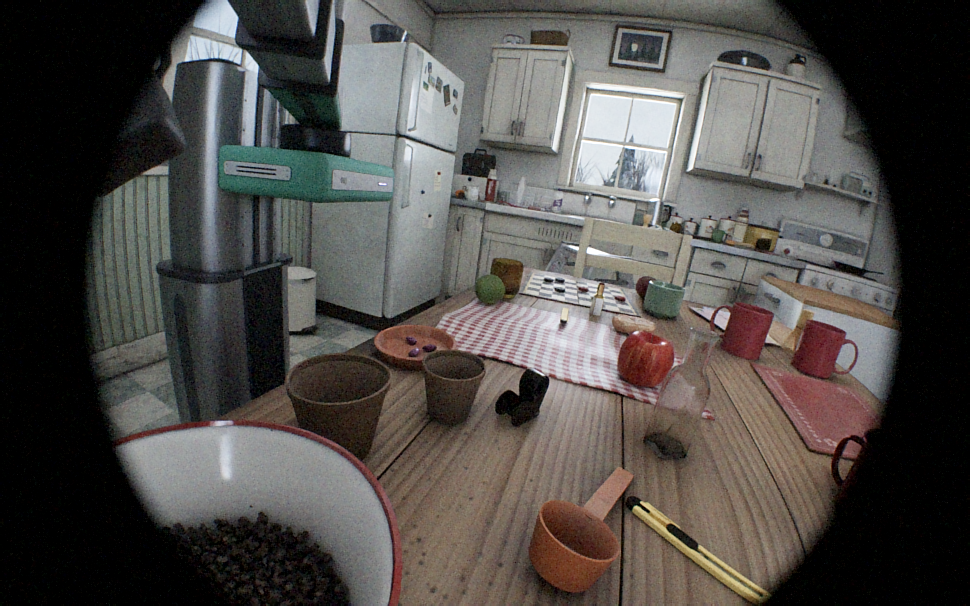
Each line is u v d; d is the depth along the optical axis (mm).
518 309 765
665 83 2632
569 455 340
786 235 2529
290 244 2251
